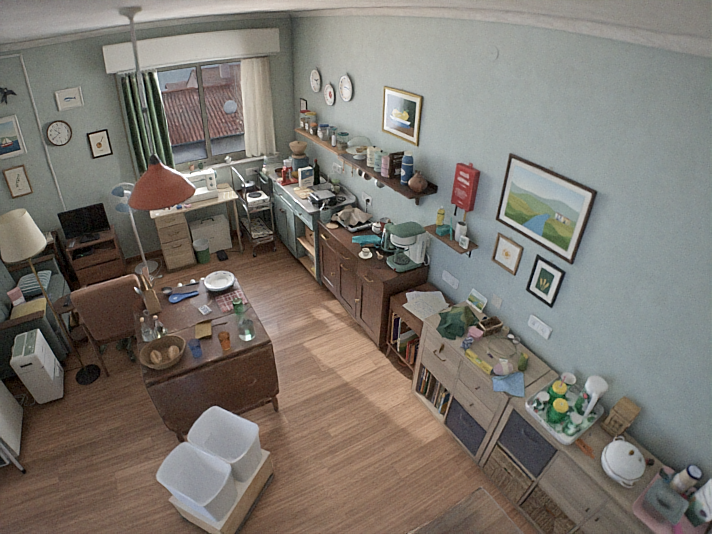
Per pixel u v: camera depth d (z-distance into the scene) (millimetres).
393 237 2817
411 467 2449
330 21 3258
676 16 754
